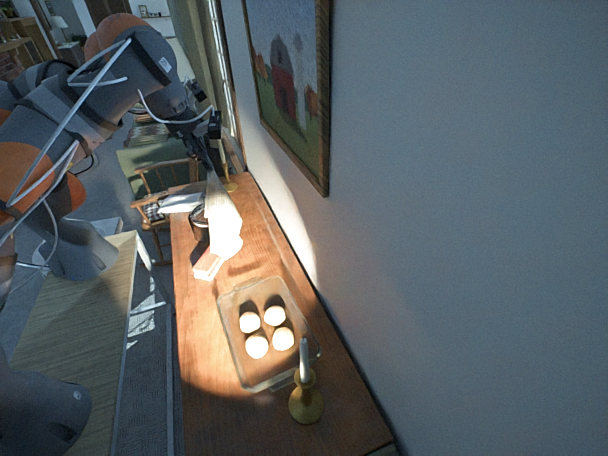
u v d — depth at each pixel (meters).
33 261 1.902
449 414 0.500
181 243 1.290
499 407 0.388
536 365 0.321
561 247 0.267
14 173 0.505
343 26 0.500
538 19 0.239
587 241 0.247
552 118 0.248
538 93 0.253
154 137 3.108
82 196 1.208
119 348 1.042
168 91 0.656
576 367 0.282
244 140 1.791
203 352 0.891
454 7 0.304
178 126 0.718
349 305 0.818
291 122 0.842
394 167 0.468
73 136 0.563
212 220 0.935
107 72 0.551
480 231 0.345
